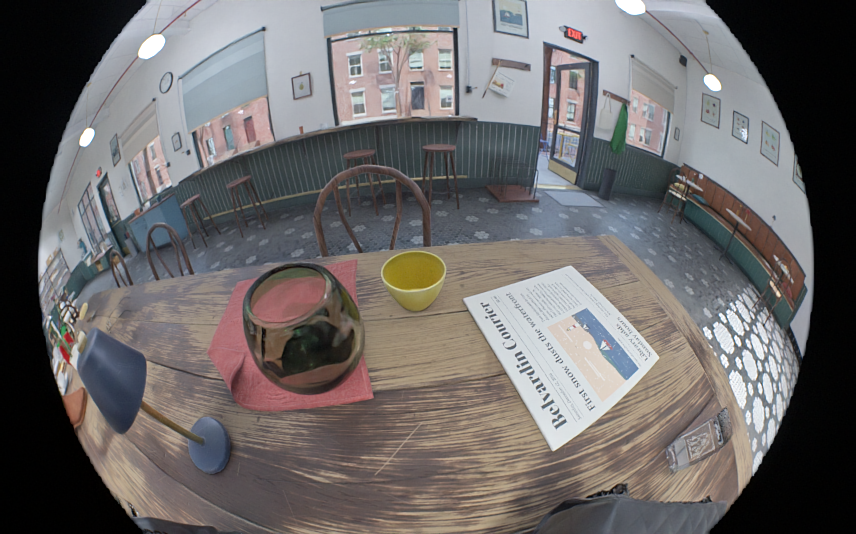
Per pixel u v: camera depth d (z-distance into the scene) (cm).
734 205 142.9
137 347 26.5
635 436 17.9
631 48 151.4
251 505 12.8
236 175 243.9
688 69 124.0
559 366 28.7
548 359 29.8
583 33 157.4
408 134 253.4
